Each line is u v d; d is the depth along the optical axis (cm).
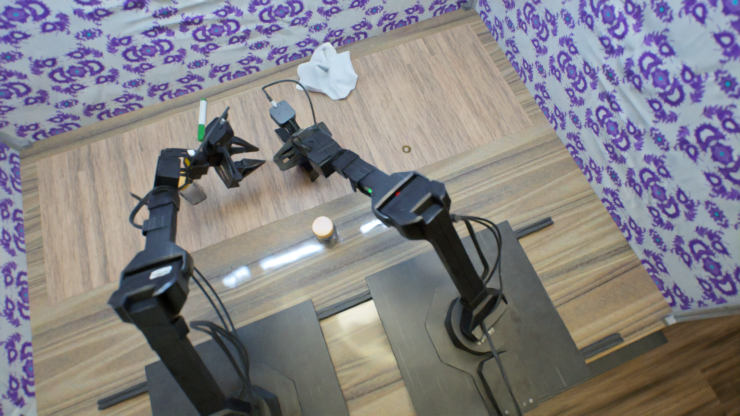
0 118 100.0
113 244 99.1
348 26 117.2
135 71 103.0
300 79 117.5
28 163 107.7
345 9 111.4
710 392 168.5
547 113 111.9
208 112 113.6
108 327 91.8
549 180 105.7
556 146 109.5
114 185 105.1
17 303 90.7
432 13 125.7
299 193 104.2
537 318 89.9
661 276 92.7
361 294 92.6
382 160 107.8
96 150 109.0
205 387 64.1
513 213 102.2
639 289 94.9
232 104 114.6
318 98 115.4
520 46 112.6
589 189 104.7
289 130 90.2
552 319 89.9
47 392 86.8
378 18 118.9
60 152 108.9
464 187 104.9
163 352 59.6
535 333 88.7
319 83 114.4
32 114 102.5
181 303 59.2
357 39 123.2
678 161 77.4
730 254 74.0
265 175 106.2
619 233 100.2
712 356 173.8
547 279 95.9
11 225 97.3
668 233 86.2
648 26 73.3
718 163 70.0
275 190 104.5
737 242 71.9
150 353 89.7
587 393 168.4
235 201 103.4
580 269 96.8
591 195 104.0
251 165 91.1
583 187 104.9
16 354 85.7
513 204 103.1
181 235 100.0
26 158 108.2
